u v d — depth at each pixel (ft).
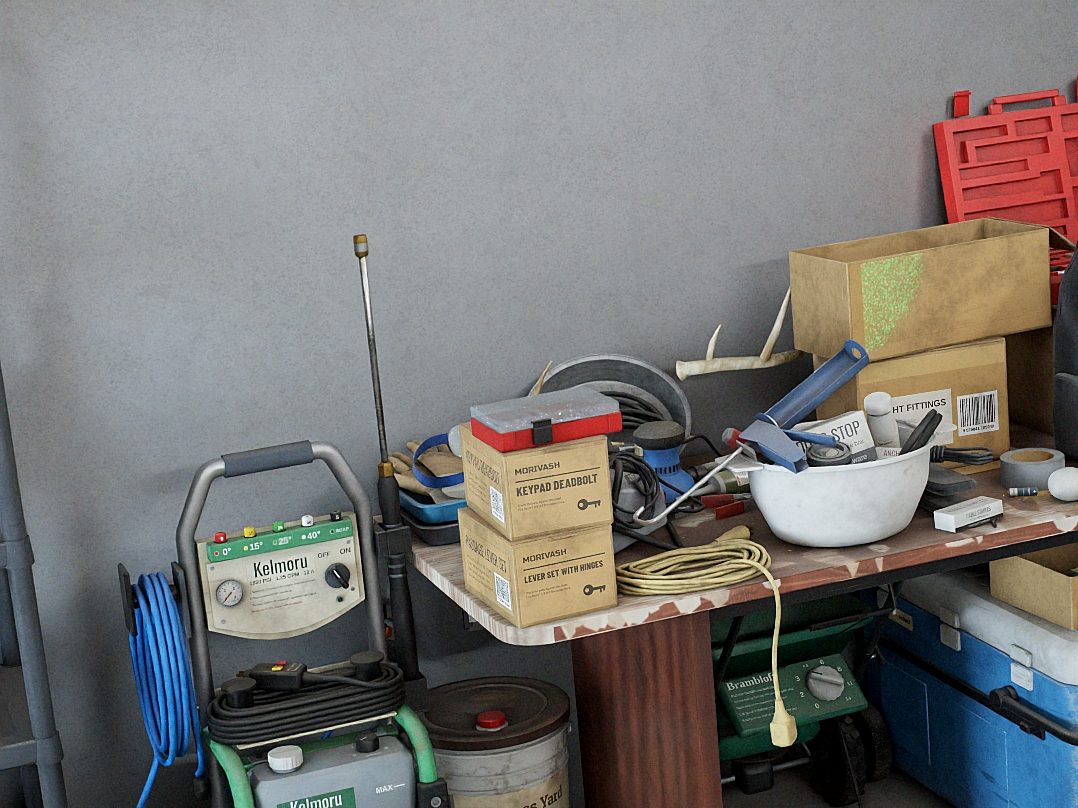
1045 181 14.277
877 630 12.881
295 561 11.816
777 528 11.581
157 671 11.306
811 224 13.936
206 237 12.527
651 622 11.660
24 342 12.266
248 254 12.636
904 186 14.128
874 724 14.090
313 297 12.829
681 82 13.415
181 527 11.569
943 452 11.986
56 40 12.007
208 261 12.558
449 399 13.267
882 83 13.923
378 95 12.732
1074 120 14.349
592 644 12.632
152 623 11.369
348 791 11.389
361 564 12.001
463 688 13.325
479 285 13.193
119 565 11.585
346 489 11.866
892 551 11.404
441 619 13.535
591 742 12.944
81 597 12.674
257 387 12.812
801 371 14.119
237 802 11.183
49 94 12.050
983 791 13.121
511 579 10.708
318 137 12.651
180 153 12.378
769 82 13.632
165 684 11.301
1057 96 14.270
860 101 13.891
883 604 13.883
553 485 10.673
